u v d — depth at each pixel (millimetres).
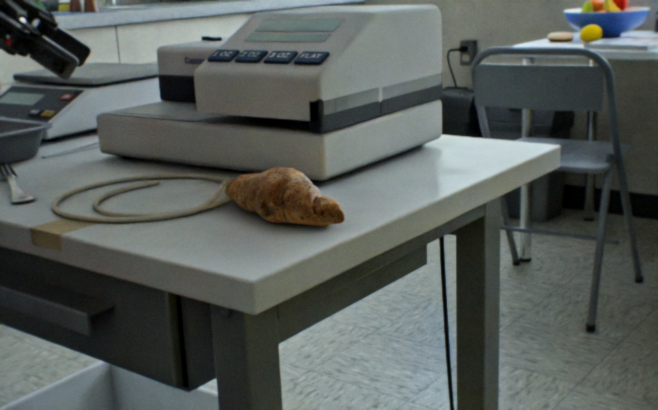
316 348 2436
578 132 3587
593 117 3382
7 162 1140
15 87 1460
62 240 842
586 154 2582
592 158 2527
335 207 807
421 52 1112
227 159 1050
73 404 1578
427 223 896
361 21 1011
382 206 890
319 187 980
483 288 1157
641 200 3488
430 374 2250
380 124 1053
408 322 2584
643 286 2780
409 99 1102
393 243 849
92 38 2879
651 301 2657
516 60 3681
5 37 758
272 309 810
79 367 2385
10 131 1261
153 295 849
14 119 1271
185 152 1090
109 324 906
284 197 826
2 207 956
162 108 1190
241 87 1010
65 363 2414
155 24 3081
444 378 2225
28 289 944
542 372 2233
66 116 1332
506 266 3020
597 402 2070
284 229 827
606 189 2462
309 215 815
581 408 2045
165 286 760
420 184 972
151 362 876
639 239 3241
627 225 2643
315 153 969
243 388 805
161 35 3109
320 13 1063
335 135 980
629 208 2591
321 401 2135
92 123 1375
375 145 1050
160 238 816
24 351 2505
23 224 885
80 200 971
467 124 3517
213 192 979
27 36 744
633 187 3499
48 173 1116
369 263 929
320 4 3728
